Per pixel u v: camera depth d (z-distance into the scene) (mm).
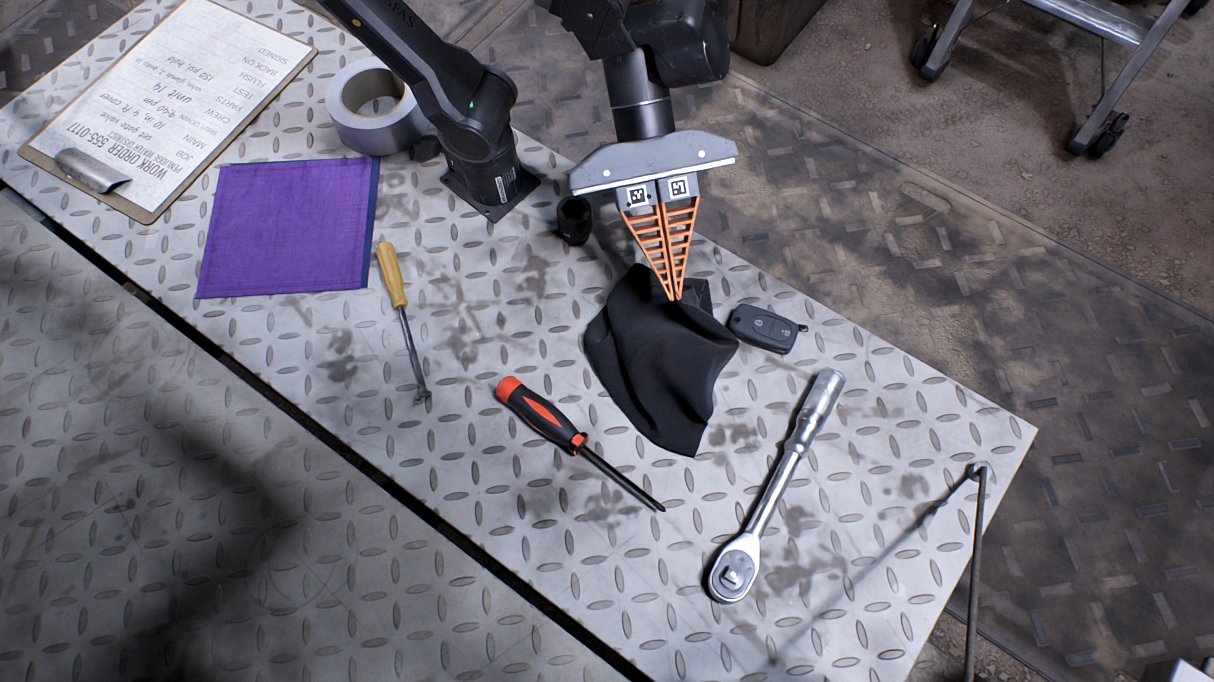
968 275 1891
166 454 850
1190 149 2037
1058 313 1841
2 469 847
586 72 2197
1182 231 1934
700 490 817
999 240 1926
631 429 848
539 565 789
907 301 1865
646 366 828
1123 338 1806
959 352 1806
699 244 946
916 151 2058
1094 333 1817
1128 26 1833
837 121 2108
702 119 2117
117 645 767
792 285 1892
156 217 980
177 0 1148
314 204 982
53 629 775
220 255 954
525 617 768
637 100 742
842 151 2059
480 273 936
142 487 835
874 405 852
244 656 760
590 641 1564
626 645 755
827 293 1880
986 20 2253
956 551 784
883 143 2072
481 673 747
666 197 783
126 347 907
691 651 751
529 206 976
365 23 766
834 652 747
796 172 2034
